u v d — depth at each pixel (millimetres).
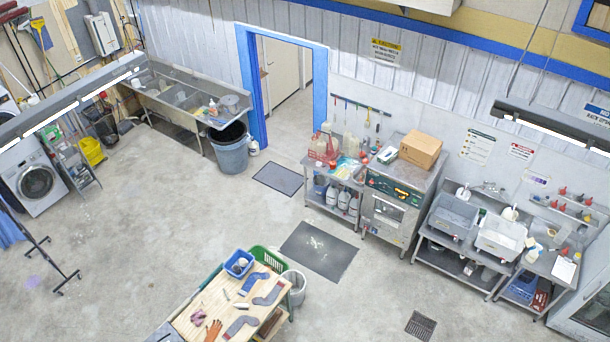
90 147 5929
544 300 3696
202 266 4532
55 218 5105
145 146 6261
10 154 4452
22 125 1632
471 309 4010
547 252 3494
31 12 4669
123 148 6240
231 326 3091
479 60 3185
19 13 4365
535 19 2677
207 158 5995
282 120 6692
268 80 6298
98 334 3857
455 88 3475
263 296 3307
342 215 4805
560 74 2782
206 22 5046
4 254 4616
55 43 5203
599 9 2339
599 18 2373
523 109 1600
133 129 6629
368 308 4088
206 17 4983
